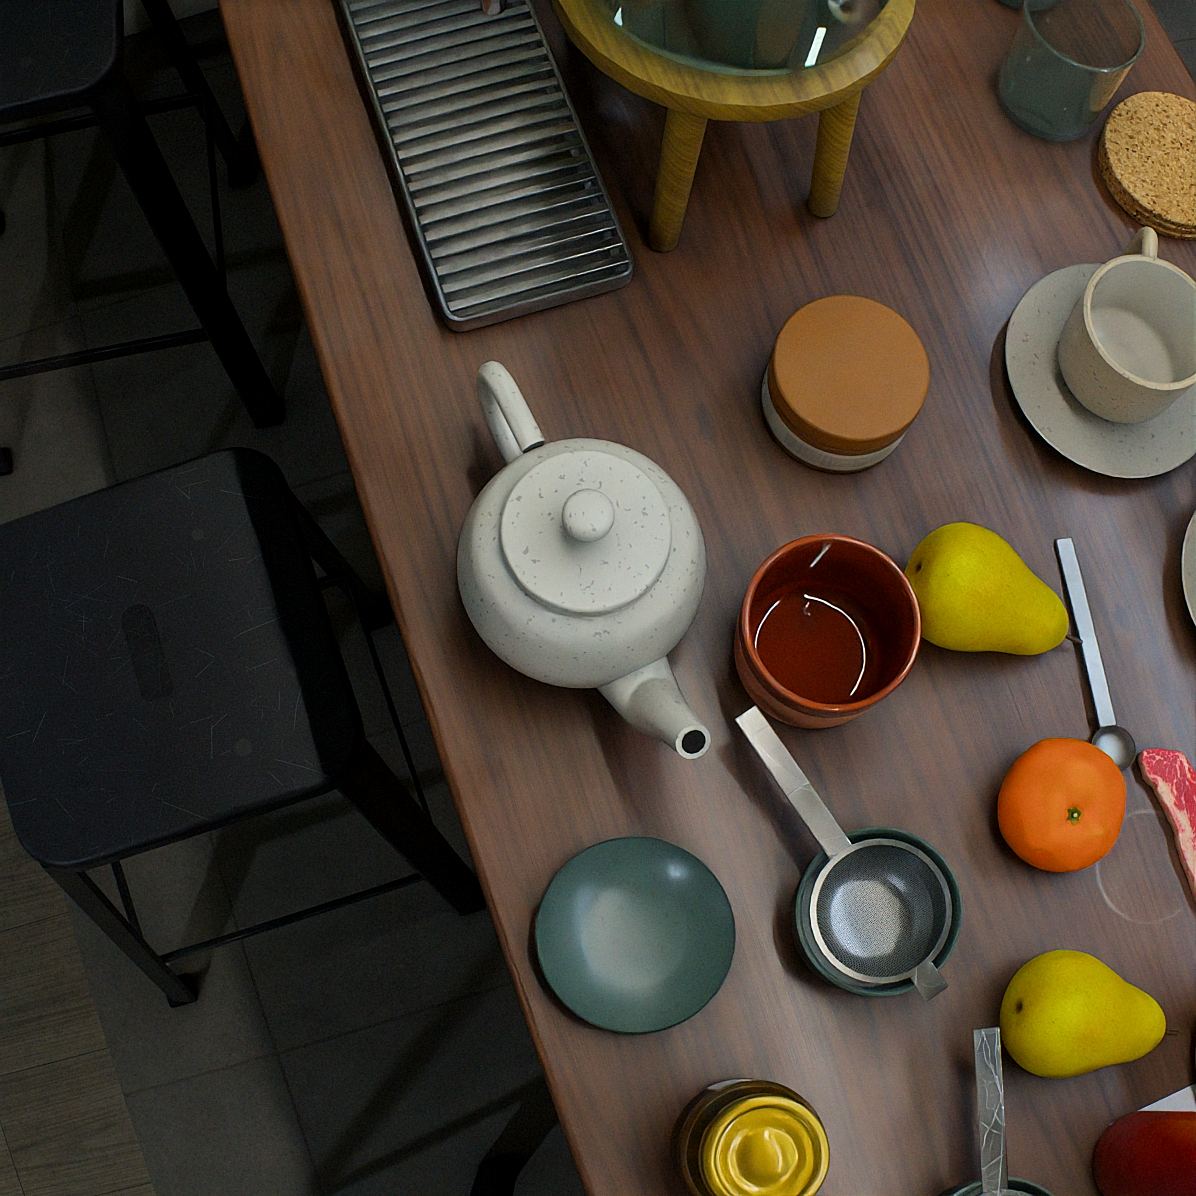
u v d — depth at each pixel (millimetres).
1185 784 847
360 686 1789
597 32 783
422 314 911
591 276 917
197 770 1095
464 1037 1691
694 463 894
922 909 816
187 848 1730
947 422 908
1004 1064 812
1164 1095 810
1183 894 840
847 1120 801
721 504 888
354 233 923
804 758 852
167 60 2001
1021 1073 811
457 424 893
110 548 1134
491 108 946
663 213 891
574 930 815
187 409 1868
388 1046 1684
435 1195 1642
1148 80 985
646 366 908
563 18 793
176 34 1607
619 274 901
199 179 1952
